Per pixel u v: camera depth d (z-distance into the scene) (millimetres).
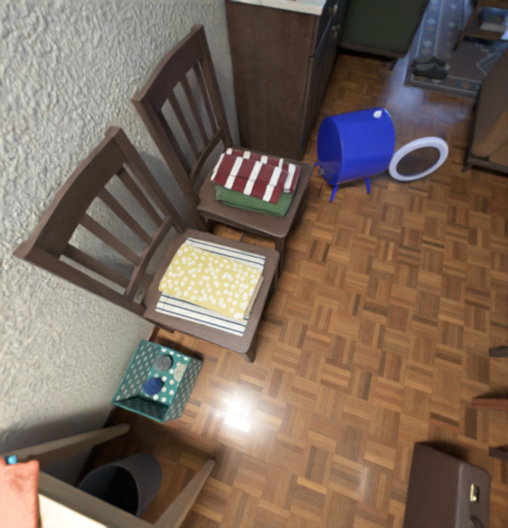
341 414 1242
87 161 654
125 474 1159
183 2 878
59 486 634
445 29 2443
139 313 949
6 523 504
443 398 1263
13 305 637
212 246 1076
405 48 2035
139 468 1014
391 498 1118
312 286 1491
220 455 1185
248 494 1129
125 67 739
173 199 1177
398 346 1358
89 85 656
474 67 2222
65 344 828
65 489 631
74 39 591
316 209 1693
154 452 1192
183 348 1368
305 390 1284
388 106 2058
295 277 1513
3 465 554
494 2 1998
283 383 1297
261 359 1342
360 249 1577
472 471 894
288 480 1147
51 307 740
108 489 1093
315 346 1363
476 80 2157
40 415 817
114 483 1133
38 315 709
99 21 633
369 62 2276
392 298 1458
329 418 1236
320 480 1145
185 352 1360
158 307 975
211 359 1345
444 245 1581
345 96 2109
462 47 2333
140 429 1228
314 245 1592
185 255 1013
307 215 1676
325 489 1133
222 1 1087
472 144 1653
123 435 1220
